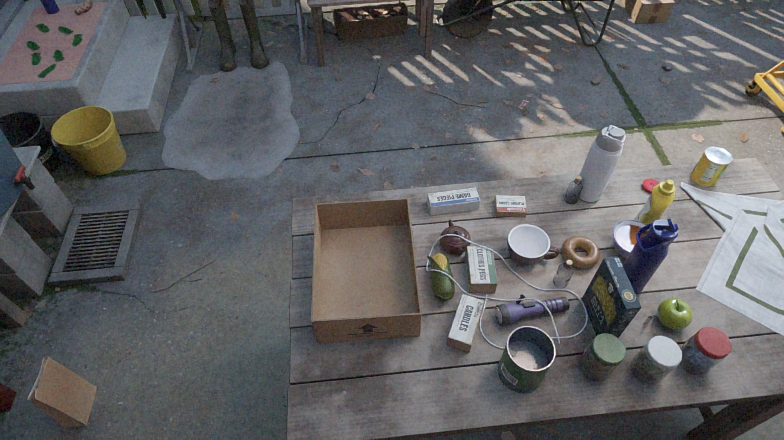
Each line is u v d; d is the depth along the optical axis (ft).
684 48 11.146
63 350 7.059
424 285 4.557
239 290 7.595
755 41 11.253
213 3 10.681
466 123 9.782
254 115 10.042
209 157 9.340
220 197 8.743
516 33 11.640
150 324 7.278
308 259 4.756
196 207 8.615
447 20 11.105
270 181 8.950
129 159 9.363
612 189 5.212
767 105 9.925
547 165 9.051
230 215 8.491
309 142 9.545
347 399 3.942
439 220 5.009
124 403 6.586
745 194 5.154
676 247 4.754
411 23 11.987
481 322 4.321
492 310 4.389
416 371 4.095
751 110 9.844
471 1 10.842
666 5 11.445
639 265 4.159
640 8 11.502
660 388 3.944
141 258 7.990
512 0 10.563
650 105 9.996
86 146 8.430
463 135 9.576
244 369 6.836
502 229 4.925
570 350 4.151
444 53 11.215
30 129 9.154
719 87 10.295
